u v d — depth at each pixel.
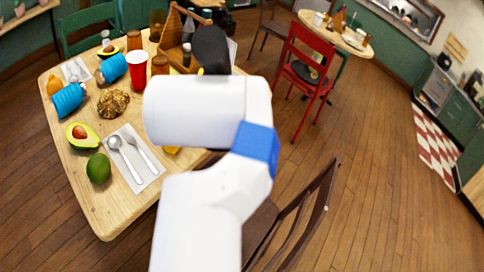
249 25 3.446
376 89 3.201
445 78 2.802
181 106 0.176
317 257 1.191
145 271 0.924
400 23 3.418
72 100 0.506
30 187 0.923
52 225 0.863
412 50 3.469
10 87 1.330
